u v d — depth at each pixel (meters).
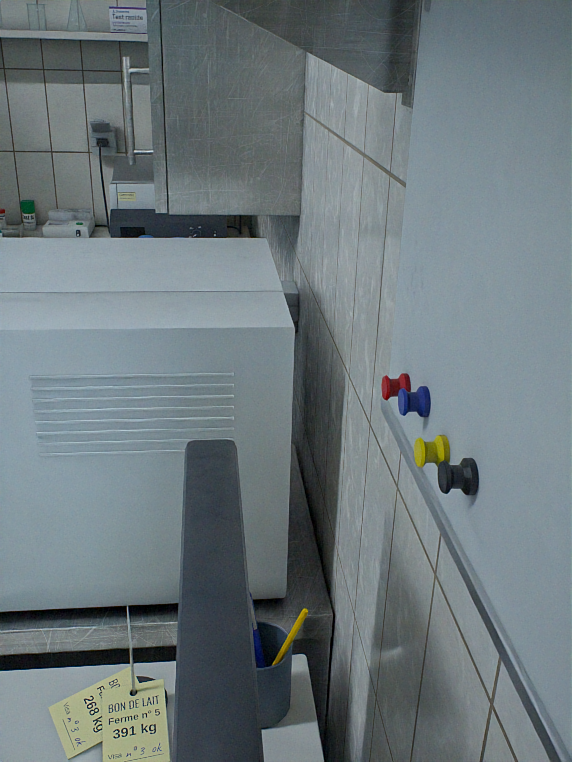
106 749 0.860
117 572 0.977
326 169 1.021
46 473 0.907
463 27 0.442
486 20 0.406
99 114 2.456
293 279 1.431
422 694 0.599
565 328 0.323
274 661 0.890
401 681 0.666
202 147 1.244
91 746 0.865
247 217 2.643
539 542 0.353
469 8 0.432
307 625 1.014
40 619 0.988
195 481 0.592
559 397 0.330
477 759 0.477
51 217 2.444
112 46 2.378
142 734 0.874
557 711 0.338
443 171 0.484
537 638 0.357
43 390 0.862
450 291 0.475
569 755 0.327
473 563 0.442
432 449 0.484
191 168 1.256
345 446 0.918
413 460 0.556
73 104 2.435
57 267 1.051
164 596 1.001
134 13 2.191
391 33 0.577
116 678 0.935
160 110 1.216
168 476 0.926
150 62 1.186
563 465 0.328
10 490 0.911
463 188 0.447
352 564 0.886
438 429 0.505
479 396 0.427
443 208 0.486
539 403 0.350
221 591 0.475
